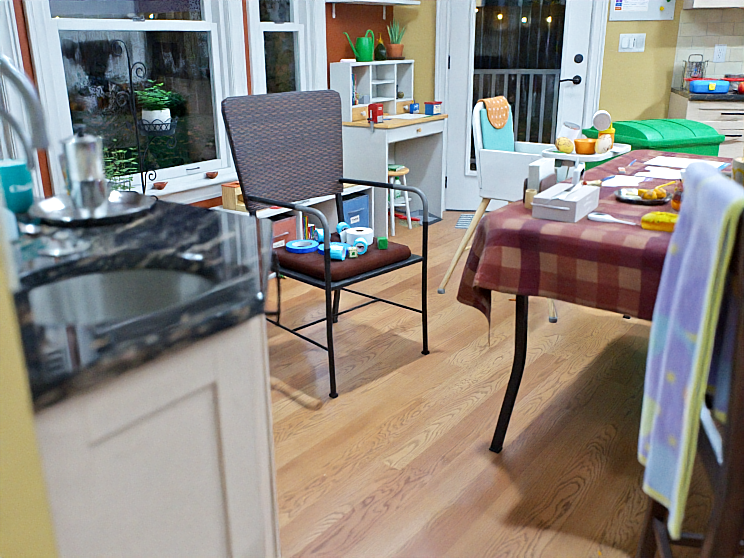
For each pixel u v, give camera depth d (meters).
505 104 3.477
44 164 3.086
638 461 2.154
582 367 2.772
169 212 1.393
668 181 2.472
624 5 4.607
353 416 2.428
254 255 1.108
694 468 2.116
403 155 5.159
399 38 4.815
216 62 3.819
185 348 0.842
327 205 4.261
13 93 2.909
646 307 1.727
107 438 0.813
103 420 0.794
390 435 2.309
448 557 1.763
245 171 2.658
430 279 3.805
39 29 2.947
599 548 1.789
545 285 1.884
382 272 2.616
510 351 2.920
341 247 2.556
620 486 2.035
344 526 1.879
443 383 2.654
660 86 4.719
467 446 2.242
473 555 1.769
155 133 2.987
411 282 3.761
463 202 5.275
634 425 2.354
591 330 3.121
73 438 0.767
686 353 1.123
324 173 2.948
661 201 2.120
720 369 1.095
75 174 1.274
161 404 0.860
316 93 2.880
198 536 0.967
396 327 3.175
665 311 1.228
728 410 1.036
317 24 4.322
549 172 2.165
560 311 3.342
